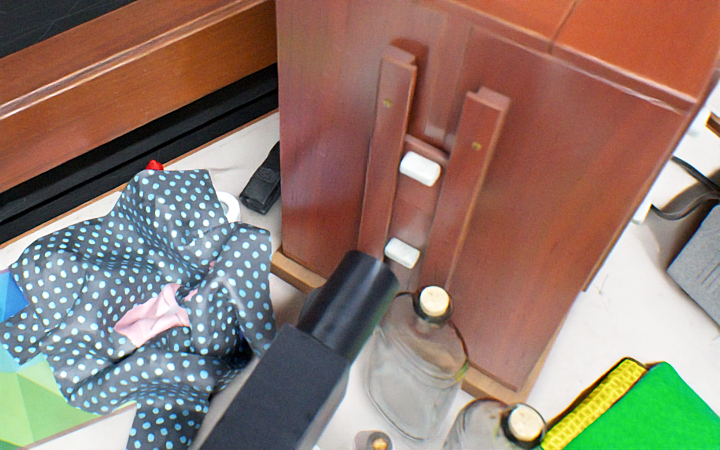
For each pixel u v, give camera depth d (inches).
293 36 21.75
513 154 19.69
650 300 31.52
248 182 34.42
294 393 19.19
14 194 32.95
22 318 32.05
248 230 29.69
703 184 34.61
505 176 20.44
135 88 28.63
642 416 27.97
